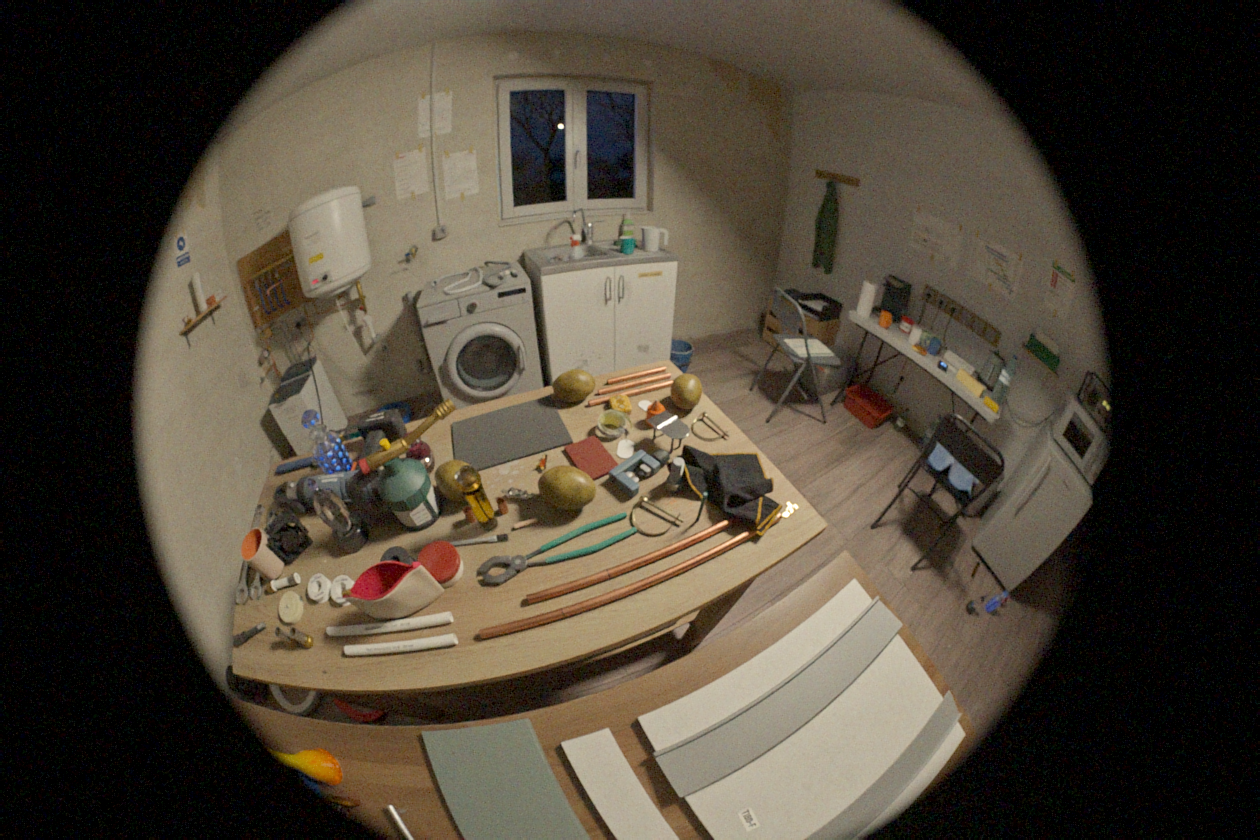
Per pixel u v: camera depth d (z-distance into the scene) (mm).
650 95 1672
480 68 1133
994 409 975
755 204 2444
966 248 1160
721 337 2987
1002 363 1035
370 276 1636
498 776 229
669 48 1381
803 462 1770
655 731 309
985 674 475
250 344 1299
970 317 1273
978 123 553
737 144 2043
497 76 1235
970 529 1197
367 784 141
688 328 2962
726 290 2879
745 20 830
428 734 259
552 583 440
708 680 380
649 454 650
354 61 653
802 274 2689
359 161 1169
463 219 1728
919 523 1330
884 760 173
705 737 292
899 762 149
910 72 623
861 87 1176
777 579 1230
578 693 885
